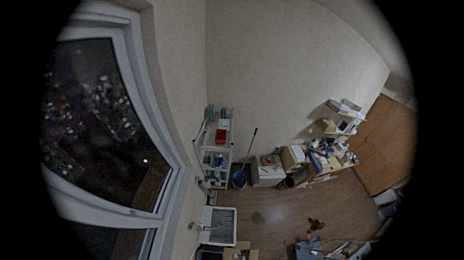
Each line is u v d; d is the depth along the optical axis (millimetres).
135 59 210
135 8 115
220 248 693
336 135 1112
